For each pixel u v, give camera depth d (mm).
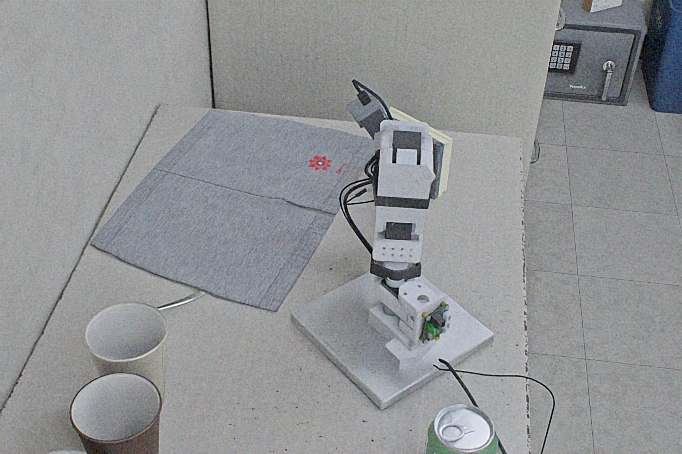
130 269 1178
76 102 1144
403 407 1022
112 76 1262
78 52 1134
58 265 1141
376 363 1049
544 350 2318
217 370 1055
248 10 1703
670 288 2502
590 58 3091
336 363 1060
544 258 2580
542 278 2518
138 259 1186
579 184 2843
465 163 1371
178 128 1419
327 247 1221
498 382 1053
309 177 1327
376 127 1141
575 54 3078
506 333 1112
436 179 1279
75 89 1136
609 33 3027
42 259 1090
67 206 1150
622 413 2173
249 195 1292
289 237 1227
